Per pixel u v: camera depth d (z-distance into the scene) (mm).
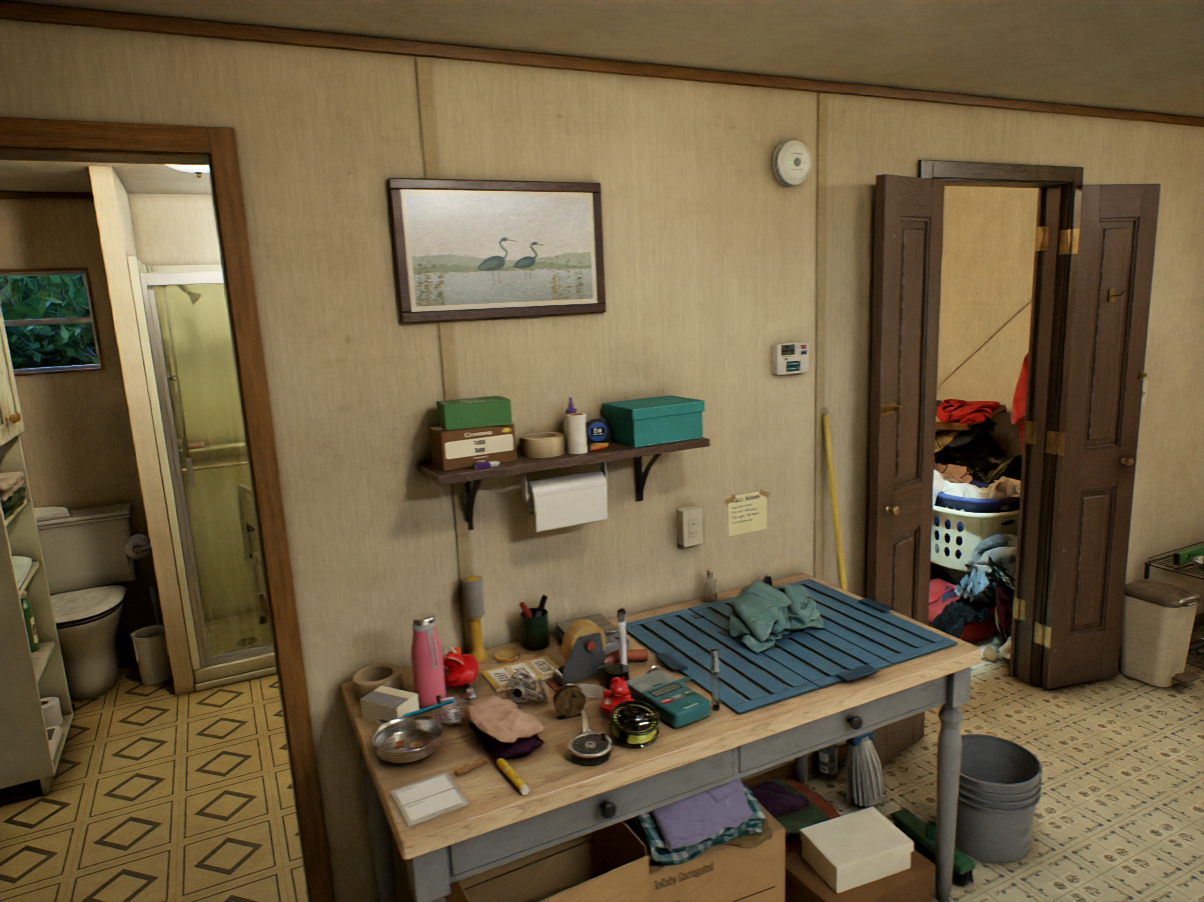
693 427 2199
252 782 2954
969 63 2286
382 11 1679
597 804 1650
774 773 2779
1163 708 3174
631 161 2183
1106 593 3322
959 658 2034
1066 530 3209
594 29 1851
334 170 1855
